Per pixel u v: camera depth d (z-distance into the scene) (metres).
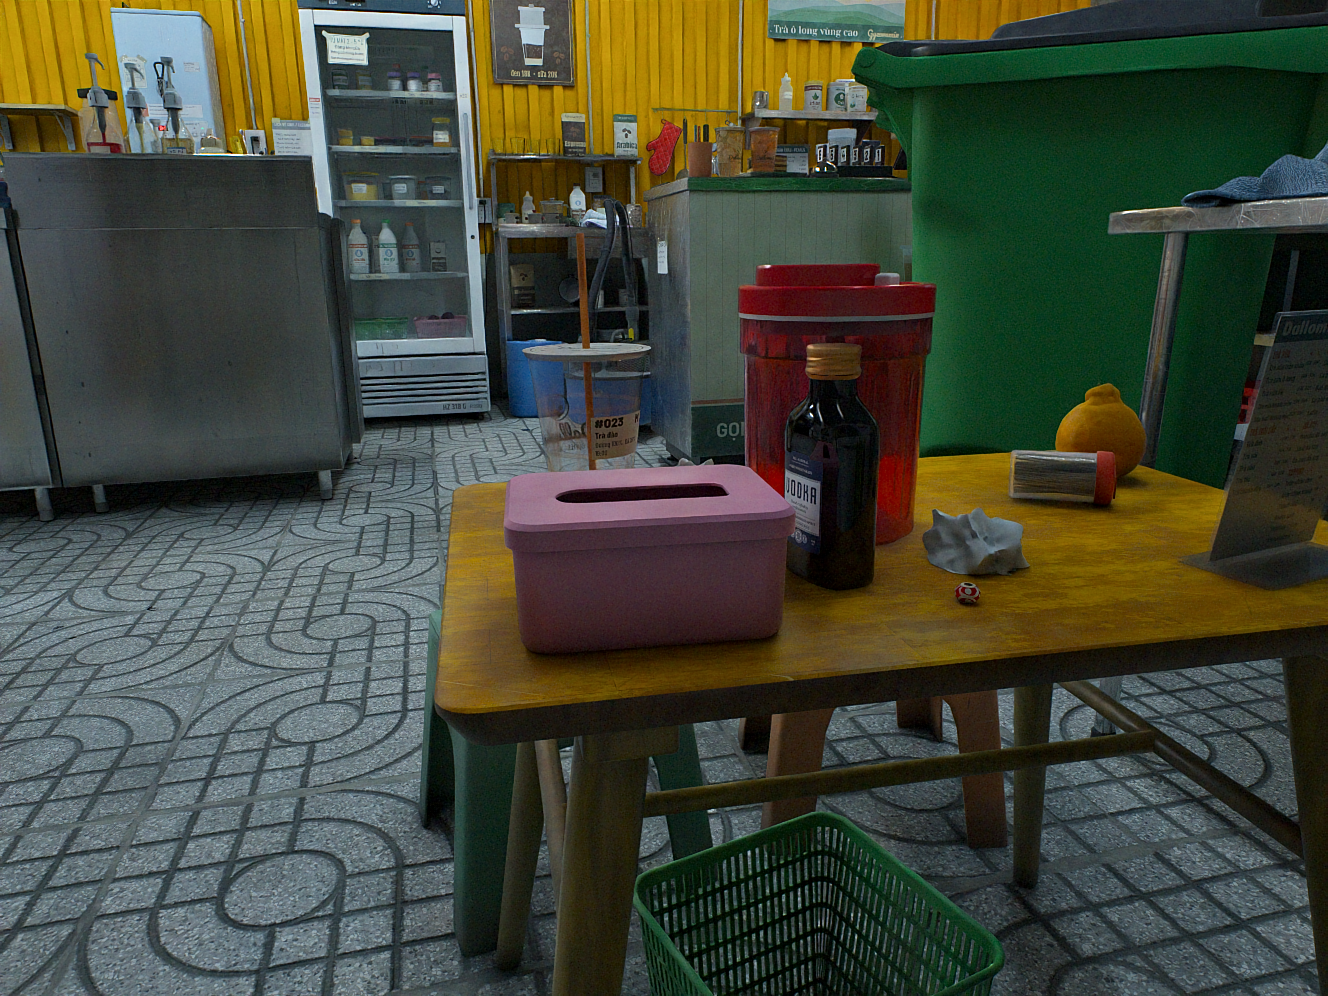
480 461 3.276
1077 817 1.149
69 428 2.516
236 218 2.495
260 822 1.165
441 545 2.303
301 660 1.642
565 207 4.706
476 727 0.400
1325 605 0.498
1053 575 0.551
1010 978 0.895
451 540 0.639
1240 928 0.956
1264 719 1.383
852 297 0.555
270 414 2.635
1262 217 0.952
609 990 0.483
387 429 3.944
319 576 2.086
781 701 0.429
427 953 0.939
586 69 4.572
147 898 1.027
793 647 0.454
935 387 1.924
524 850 0.856
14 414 2.466
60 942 0.962
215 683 1.557
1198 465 1.852
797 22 4.764
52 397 2.488
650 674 0.427
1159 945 0.934
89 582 2.070
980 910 0.988
